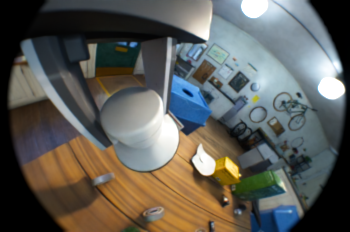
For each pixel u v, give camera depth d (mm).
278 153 1844
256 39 1693
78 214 74
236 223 197
